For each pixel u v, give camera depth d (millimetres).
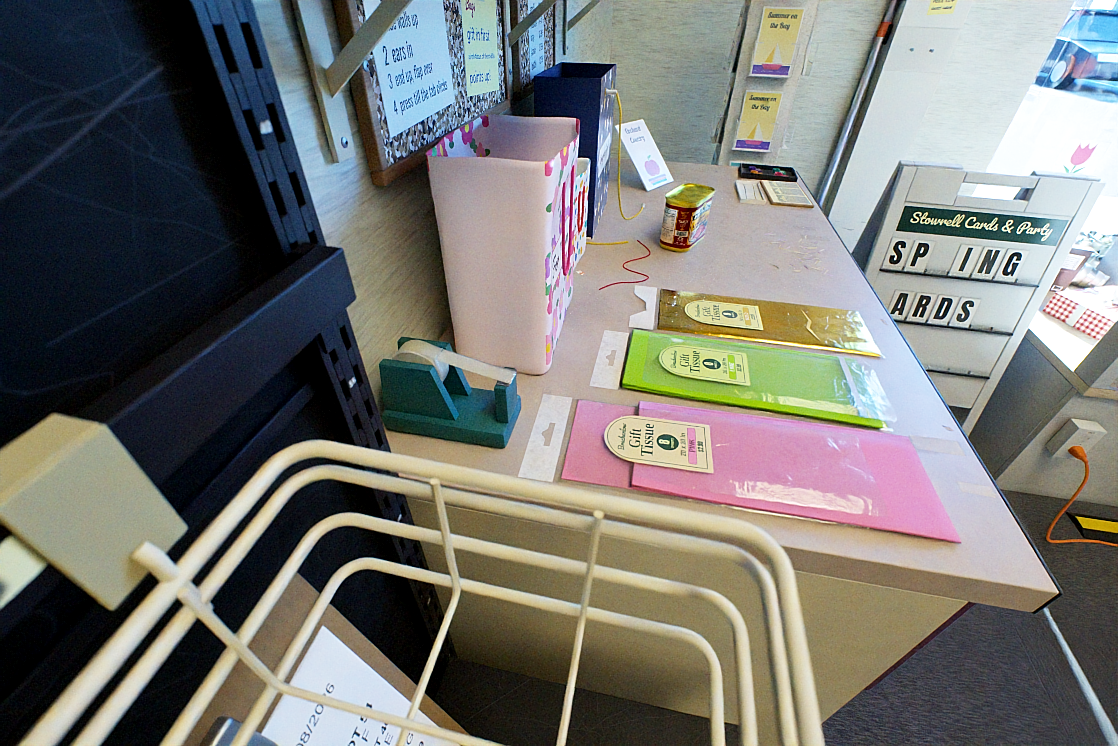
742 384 501
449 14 473
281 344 175
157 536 135
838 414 472
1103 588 1258
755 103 1332
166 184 156
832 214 1857
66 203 129
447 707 458
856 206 1820
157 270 157
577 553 434
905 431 464
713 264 749
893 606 386
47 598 137
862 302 660
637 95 1804
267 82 176
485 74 585
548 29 839
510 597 222
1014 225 1274
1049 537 1382
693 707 610
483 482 168
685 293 667
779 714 128
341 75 318
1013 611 1212
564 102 697
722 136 1439
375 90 372
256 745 207
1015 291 1348
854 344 573
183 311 169
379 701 292
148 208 151
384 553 349
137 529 128
